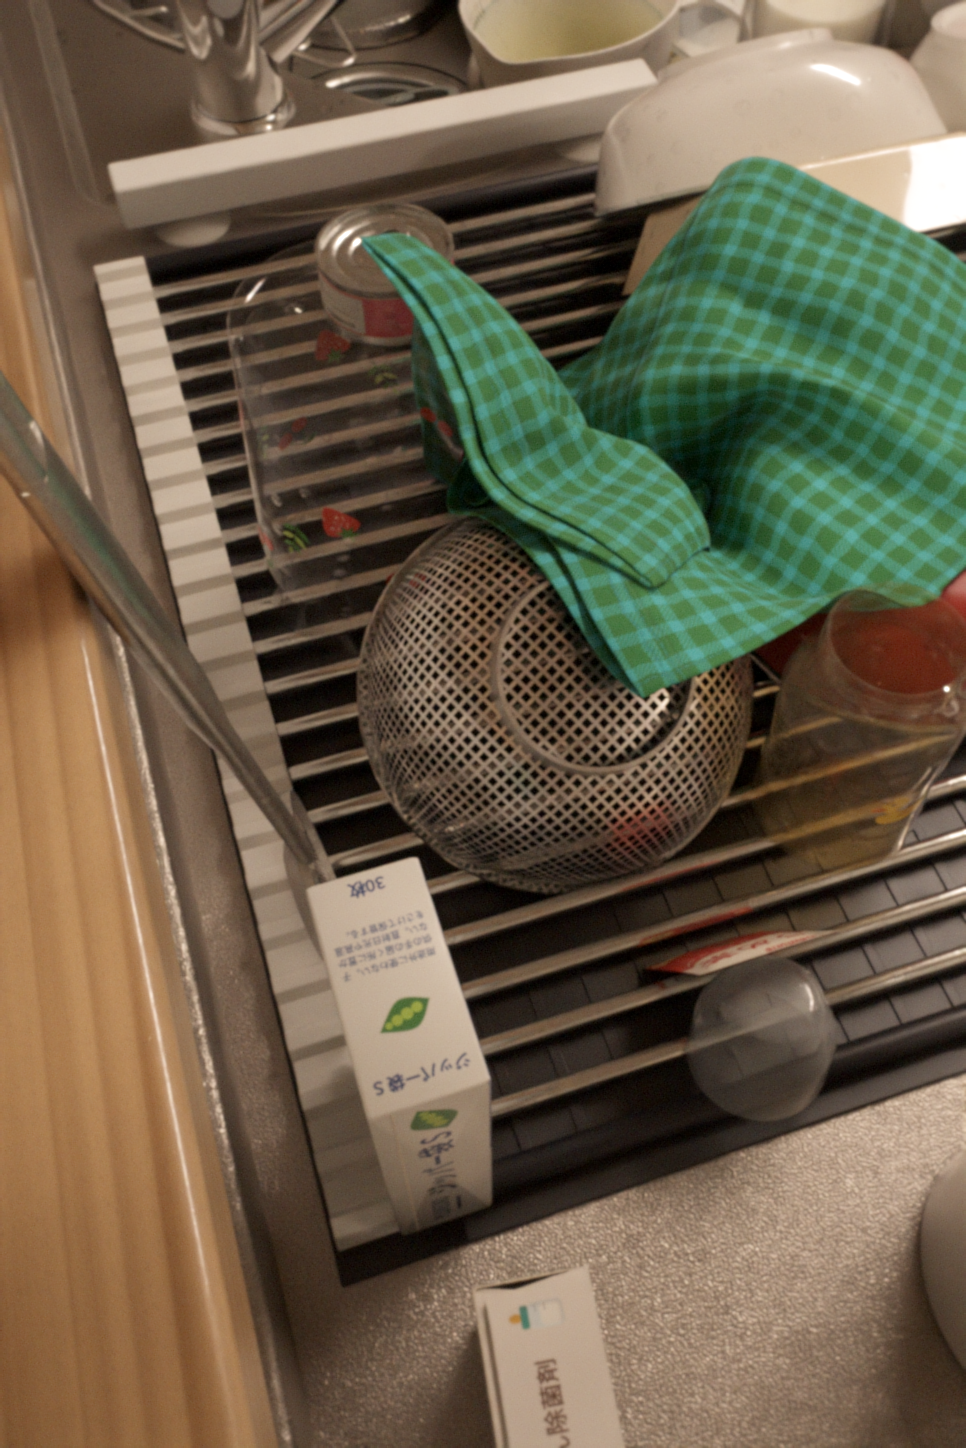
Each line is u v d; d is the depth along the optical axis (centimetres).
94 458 58.5
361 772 50.9
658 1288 41.0
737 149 55.0
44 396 30.3
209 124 75.6
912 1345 40.1
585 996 45.9
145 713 48.8
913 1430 38.8
